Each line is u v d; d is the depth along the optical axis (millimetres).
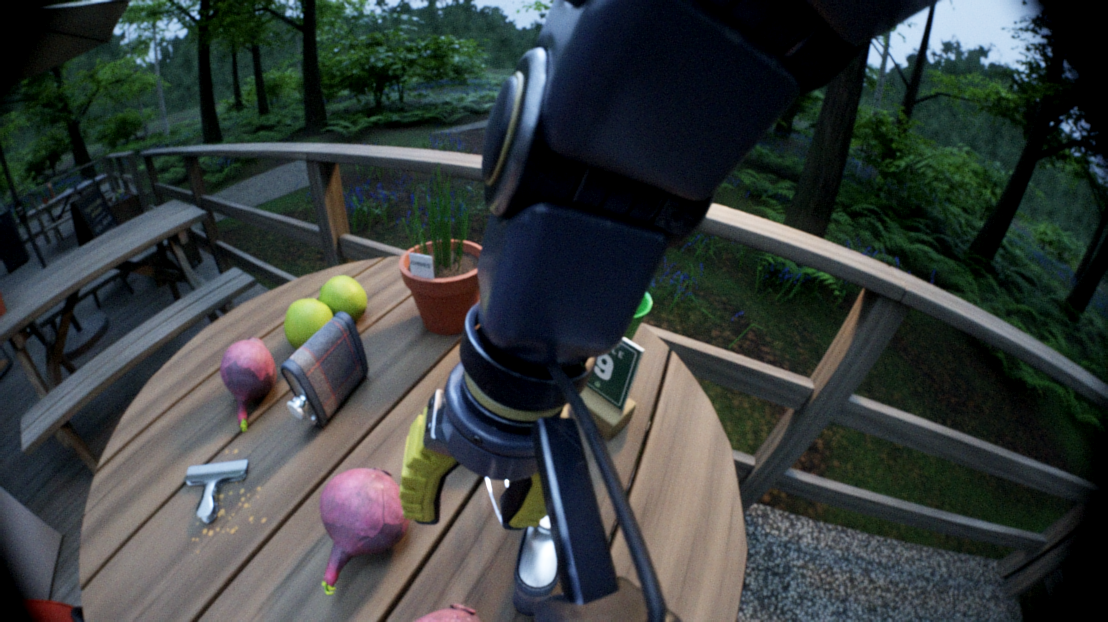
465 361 113
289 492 284
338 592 222
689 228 86
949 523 719
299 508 276
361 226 2940
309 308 412
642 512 306
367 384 408
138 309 1810
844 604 804
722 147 63
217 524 238
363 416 370
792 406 833
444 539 276
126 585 155
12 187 737
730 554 268
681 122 58
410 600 228
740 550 270
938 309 503
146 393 333
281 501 275
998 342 439
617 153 64
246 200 3649
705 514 303
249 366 329
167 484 251
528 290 86
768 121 57
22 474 634
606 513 305
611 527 295
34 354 1217
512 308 88
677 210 81
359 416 370
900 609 721
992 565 694
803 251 609
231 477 277
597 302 92
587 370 112
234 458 298
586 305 92
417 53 7918
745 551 269
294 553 239
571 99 56
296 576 223
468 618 187
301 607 204
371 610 216
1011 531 581
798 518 1113
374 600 223
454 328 487
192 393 352
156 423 303
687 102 55
